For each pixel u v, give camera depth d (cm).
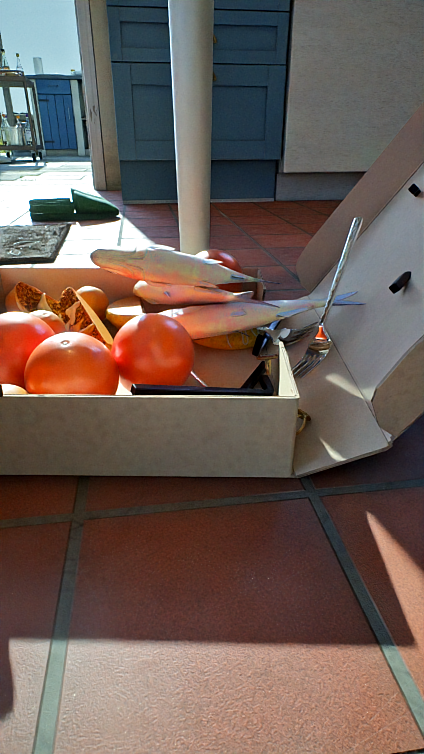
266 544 28.9
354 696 21.1
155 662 22.4
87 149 622.0
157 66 152.7
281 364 38.5
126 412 32.2
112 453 33.7
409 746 19.3
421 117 55.2
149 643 23.3
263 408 31.8
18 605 25.2
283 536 29.5
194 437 33.0
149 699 21.0
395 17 154.8
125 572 27.1
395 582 26.4
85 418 32.4
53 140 608.6
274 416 32.1
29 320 42.1
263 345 53.5
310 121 165.3
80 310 52.9
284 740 19.5
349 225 60.1
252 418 32.2
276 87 160.1
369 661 22.5
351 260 57.8
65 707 20.7
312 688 21.4
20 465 34.4
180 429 32.7
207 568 27.3
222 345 54.0
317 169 172.8
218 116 162.3
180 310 49.8
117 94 154.6
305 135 167.1
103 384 37.6
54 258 96.3
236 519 30.8
